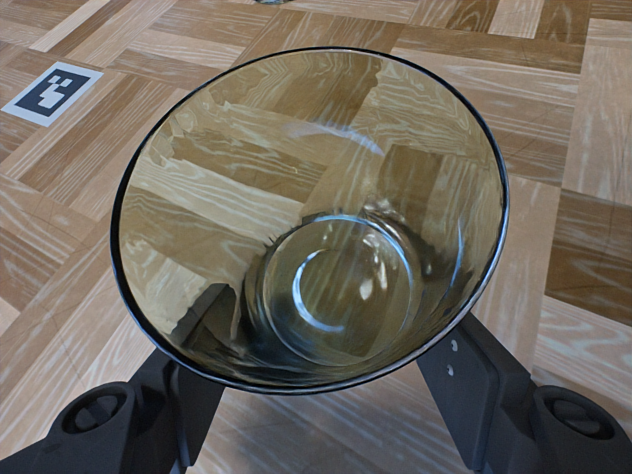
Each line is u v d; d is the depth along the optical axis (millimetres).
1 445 114
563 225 122
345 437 100
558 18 181
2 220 170
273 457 100
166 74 214
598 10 179
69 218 163
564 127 144
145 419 53
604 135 139
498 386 56
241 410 108
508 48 175
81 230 158
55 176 181
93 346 127
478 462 62
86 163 182
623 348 100
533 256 118
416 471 93
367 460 96
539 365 101
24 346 132
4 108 223
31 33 275
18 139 203
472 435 62
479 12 195
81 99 215
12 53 262
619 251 114
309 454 99
